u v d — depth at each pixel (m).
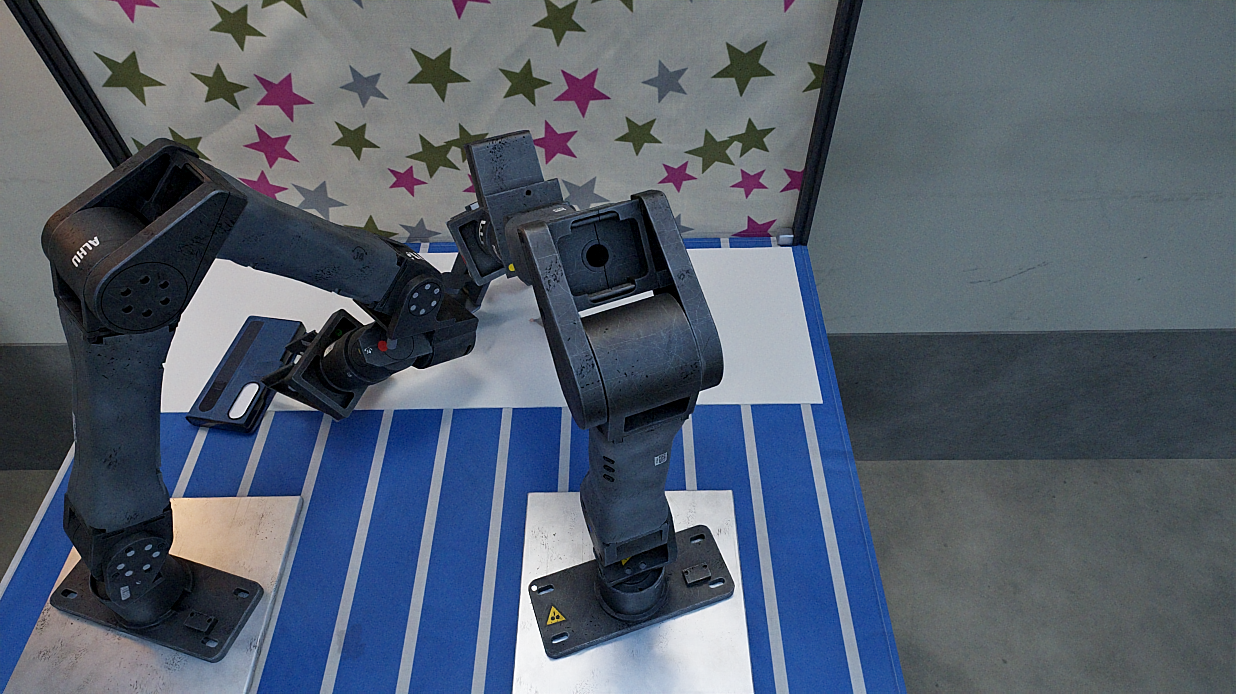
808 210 1.029
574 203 1.039
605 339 0.435
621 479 0.544
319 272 0.660
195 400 0.928
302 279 0.662
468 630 0.754
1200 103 1.127
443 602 0.771
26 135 1.171
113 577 0.665
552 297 0.435
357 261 0.683
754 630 0.748
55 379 1.617
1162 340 1.518
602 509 0.601
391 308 0.742
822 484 0.844
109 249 0.527
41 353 1.553
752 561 0.791
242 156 0.981
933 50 1.062
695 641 0.733
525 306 1.011
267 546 0.802
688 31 0.855
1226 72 1.091
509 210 0.702
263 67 0.888
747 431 0.888
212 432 0.902
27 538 0.825
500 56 0.877
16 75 1.096
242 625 0.749
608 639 0.733
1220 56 1.072
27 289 1.423
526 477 0.856
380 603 0.772
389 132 0.954
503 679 0.725
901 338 1.514
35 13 0.827
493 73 0.893
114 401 0.589
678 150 0.974
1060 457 1.846
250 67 0.888
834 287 1.416
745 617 0.746
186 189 0.592
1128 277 1.396
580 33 0.856
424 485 0.853
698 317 0.445
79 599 0.762
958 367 1.584
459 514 0.830
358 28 0.852
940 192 1.249
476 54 0.875
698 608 0.752
